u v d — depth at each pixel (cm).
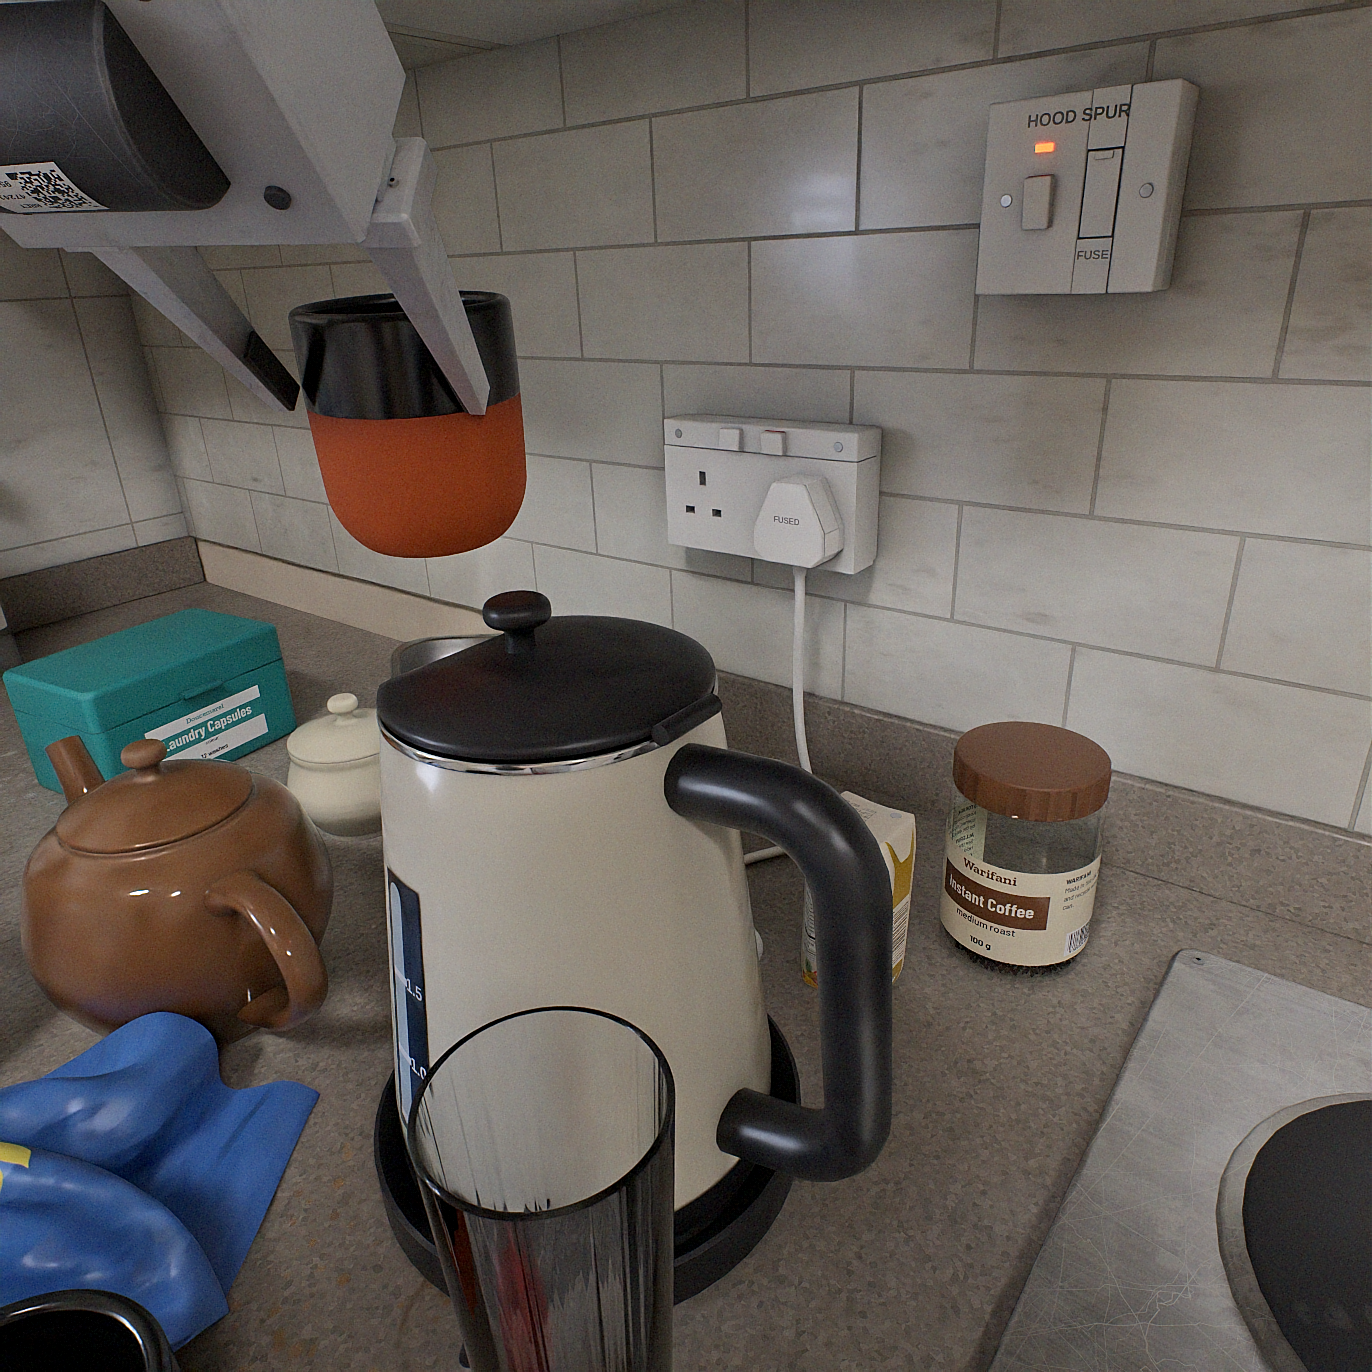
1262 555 48.8
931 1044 46.1
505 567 85.1
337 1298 35.7
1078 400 51.6
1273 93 42.5
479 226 73.5
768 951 52.8
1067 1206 37.2
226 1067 46.5
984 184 47.7
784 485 57.4
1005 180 47.0
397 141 26.0
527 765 28.7
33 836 66.9
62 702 66.5
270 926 40.9
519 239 71.6
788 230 58.4
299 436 98.0
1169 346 48.2
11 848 65.6
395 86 25.3
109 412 110.3
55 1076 43.3
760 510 59.1
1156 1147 39.4
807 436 58.4
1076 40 46.3
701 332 64.6
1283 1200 36.2
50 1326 26.3
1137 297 48.3
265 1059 46.9
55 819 68.9
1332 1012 45.9
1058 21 46.4
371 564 97.8
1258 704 51.2
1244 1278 33.9
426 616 96.3
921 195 53.0
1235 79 43.1
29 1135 36.9
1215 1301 33.6
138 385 112.1
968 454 56.3
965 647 60.5
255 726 77.0
